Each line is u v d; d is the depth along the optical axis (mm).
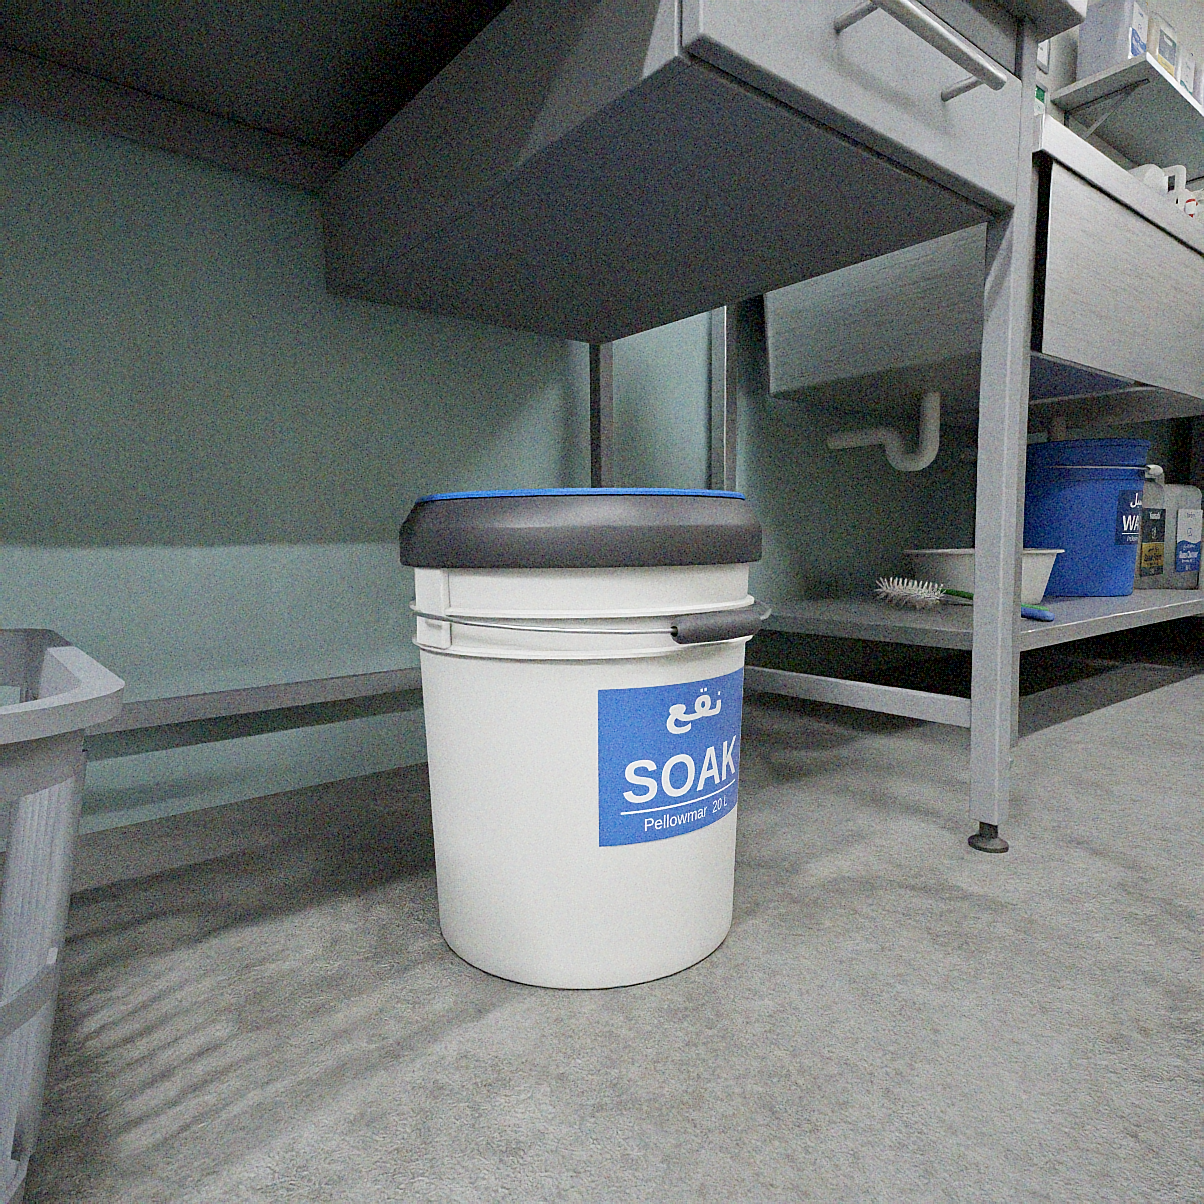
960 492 2262
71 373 931
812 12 594
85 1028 581
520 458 1323
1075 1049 543
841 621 1366
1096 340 1243
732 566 633
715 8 531
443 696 634
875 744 1314
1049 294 1132
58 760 353
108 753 974
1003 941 682
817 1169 442
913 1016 577
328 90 904
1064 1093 502
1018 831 930
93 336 943
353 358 1137
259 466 1064
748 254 910
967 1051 540
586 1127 473
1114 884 792
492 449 1288
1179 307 1460
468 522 580
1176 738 1344
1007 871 821
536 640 579
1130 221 1294
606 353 1335
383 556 1180
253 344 1052
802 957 656
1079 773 1152
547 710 584
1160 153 2817
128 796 990
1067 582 1793
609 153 669
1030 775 1143
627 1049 542
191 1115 491
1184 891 778
